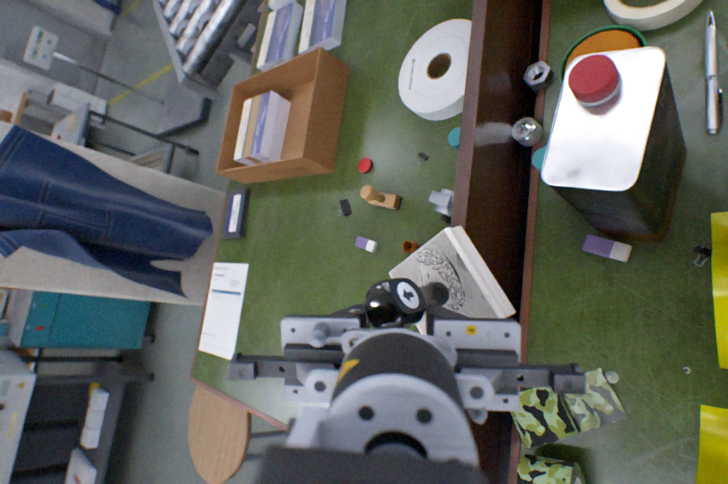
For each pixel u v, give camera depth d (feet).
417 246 2.086
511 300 1.772
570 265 1.578
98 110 16.848
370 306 0.899
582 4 1.769
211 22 5.470
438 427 0.467
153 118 13.223
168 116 11.597
